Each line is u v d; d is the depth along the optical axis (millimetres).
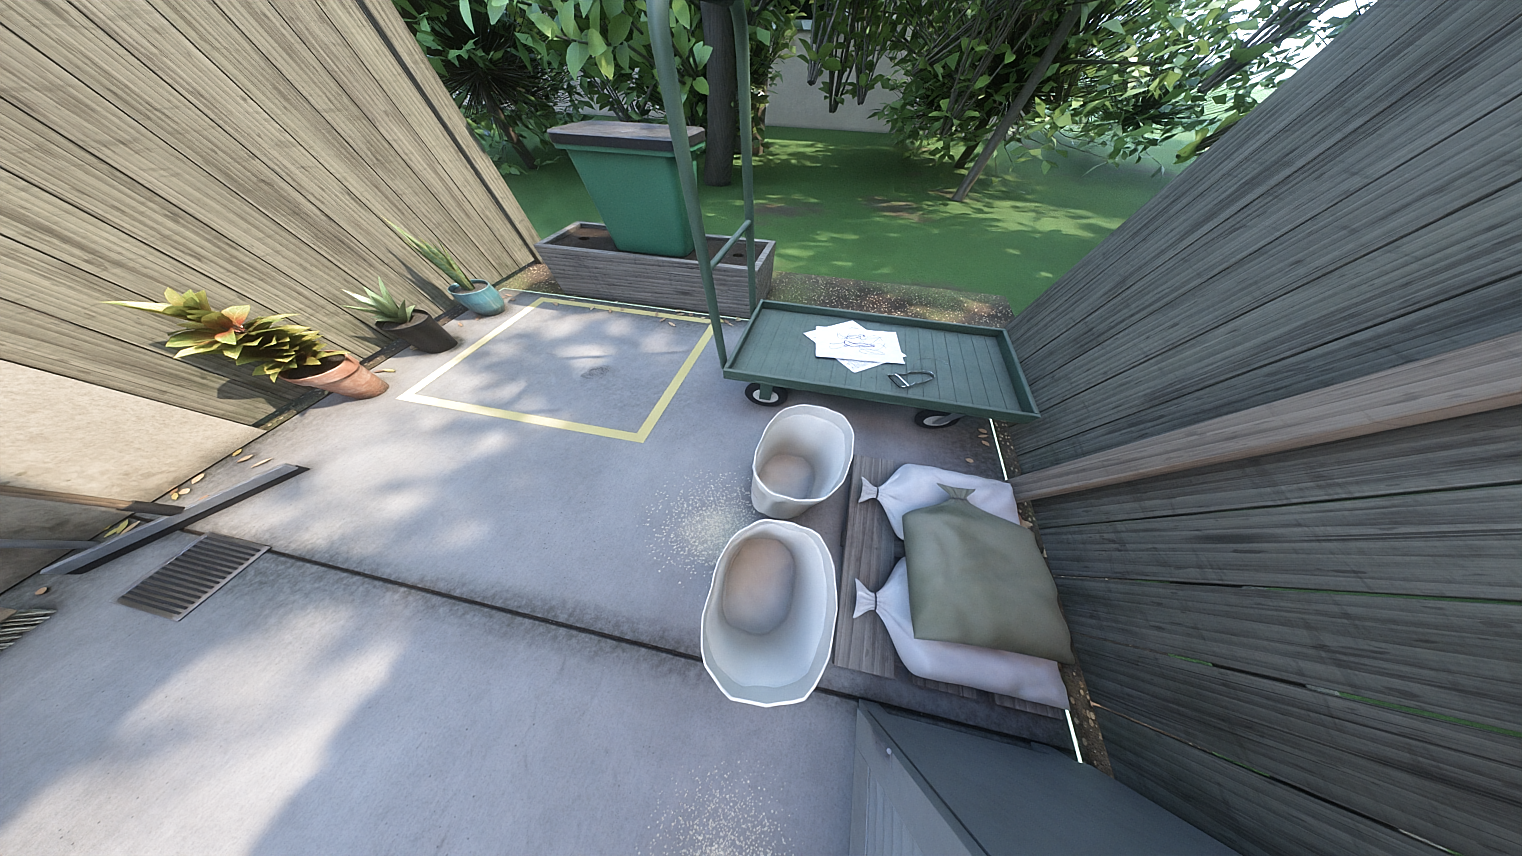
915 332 1015
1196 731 440
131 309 713
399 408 1011
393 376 1105
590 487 848
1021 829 313
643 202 1056
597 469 884
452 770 516
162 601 656
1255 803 380
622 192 1037
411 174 1096
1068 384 811
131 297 709
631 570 717
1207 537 485
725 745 542
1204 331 565
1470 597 302
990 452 952
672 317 1379
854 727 560
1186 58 2208
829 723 562
